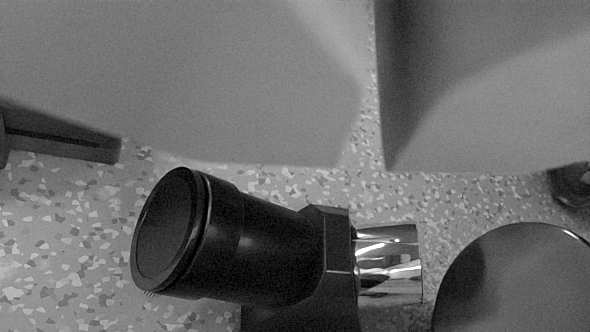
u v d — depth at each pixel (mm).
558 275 218
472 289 228
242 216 164
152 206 172
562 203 334
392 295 201
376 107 285
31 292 175
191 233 152
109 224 195
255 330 203
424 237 268
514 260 223
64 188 192
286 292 181
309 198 243
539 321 219
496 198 305
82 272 185
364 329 232
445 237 275
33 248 180
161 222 165
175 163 217
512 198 312
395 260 197
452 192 290
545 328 218
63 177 193
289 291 182
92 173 199
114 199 200
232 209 163
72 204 192
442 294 232
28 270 177
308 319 201
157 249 163
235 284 169
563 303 216
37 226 183
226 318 204
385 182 269
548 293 218
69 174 195
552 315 218
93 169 200
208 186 161
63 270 182
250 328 200
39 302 175
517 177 322
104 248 191
